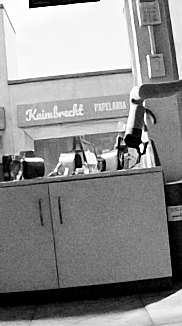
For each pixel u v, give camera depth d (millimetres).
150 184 2170
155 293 2162
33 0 2665
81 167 2299
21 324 1845
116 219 2162
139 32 2633
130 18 2723
